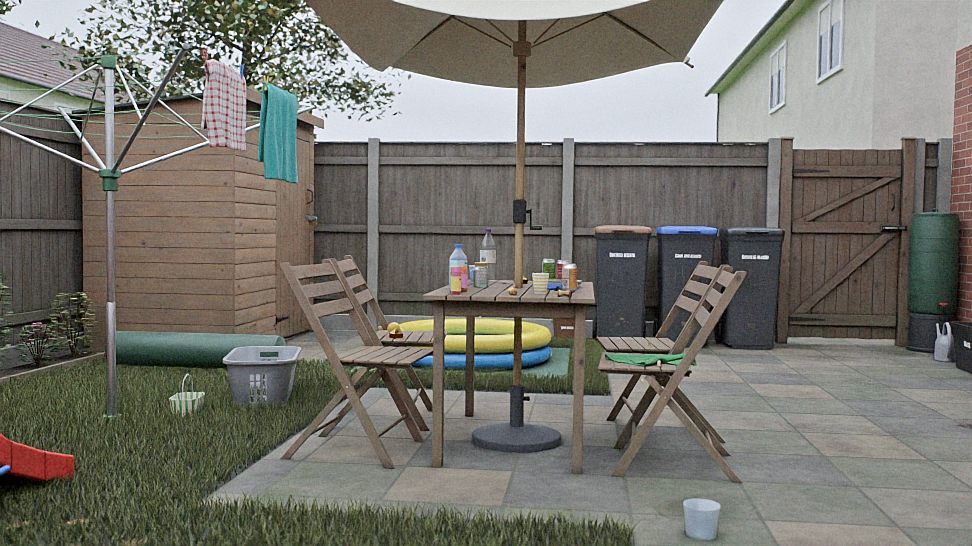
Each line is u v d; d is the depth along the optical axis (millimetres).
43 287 6030
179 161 6208
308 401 4644
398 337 4185
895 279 7455
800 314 7538
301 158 7592
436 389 3458
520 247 3878
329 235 8089
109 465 3331
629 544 2602
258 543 2576
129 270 6291
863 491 3224
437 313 3444
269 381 4519
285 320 7261
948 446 3930
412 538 2601
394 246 8021
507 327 6765
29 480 3162
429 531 2663
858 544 2670
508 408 4639
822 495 3169
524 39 3836
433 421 3466
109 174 4115
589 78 4566
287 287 7295
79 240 6449
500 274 7917
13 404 4322
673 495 3145
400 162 7955
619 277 7156
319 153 8064
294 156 4492
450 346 5777
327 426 3945
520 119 3850
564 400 4878
